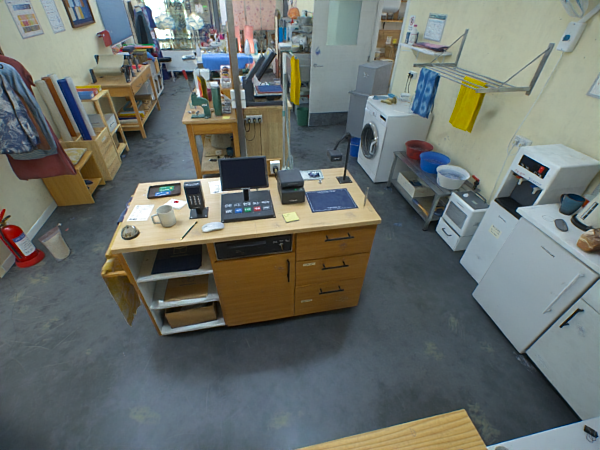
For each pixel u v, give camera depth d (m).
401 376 1.831
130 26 6.218
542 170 1.793
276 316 2.022
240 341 1.991
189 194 1.514
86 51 4.193
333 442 0.833
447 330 2.089
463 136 2.877
